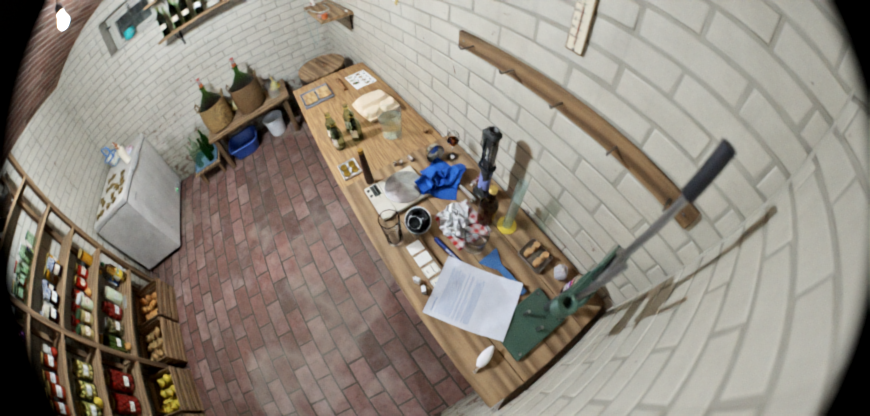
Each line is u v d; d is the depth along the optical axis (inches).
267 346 56.11
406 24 43.13
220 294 62.52
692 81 12.92
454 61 38.27
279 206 80.11
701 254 17.52
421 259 37.39
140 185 53.25
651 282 24.96
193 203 80.79
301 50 89.67
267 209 79.41
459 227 39.90
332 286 66.56
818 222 3.50
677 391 7.69
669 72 14.37
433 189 44.13
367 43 63.08
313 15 61.13
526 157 36.09
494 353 30.77
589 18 17.46
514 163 39.09
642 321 19.46
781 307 4.28
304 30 84.09
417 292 35.40
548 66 24.94
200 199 81.90
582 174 28.54
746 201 11.93
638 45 15.49
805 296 2.92
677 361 9.78
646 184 20.63
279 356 55.07
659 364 11.24
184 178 87.48
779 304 4.52
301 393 50.31
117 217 42.57
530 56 26.15
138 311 46.36
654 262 23.70
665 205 18.31
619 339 20.70
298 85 100.11
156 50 47.41
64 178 23.81
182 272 64.87
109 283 37.60
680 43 12.20
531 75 26.71
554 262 37.38
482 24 29.06
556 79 25.05
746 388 3.61
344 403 50.05
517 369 29.43
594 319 35.40
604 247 30.32
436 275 36.16
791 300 3.82
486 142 34.03
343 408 49.30
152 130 63.60
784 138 7.24
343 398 50.76
